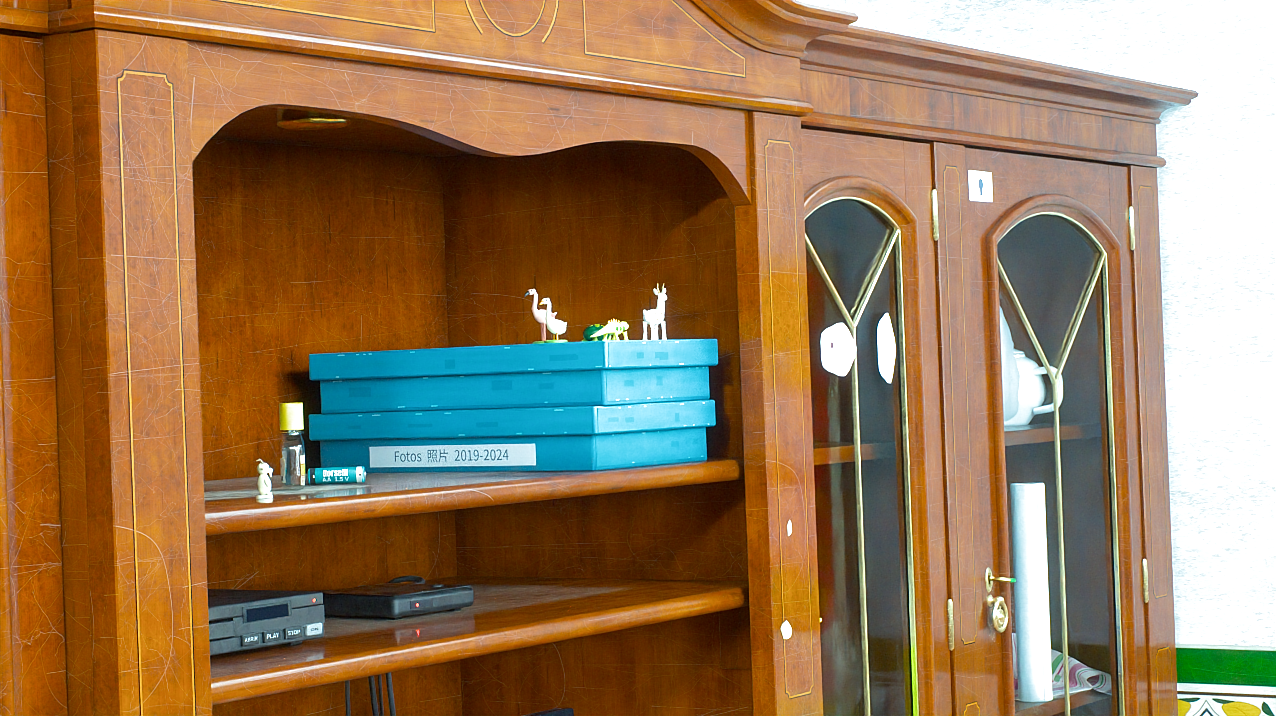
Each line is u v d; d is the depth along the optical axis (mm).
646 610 2282
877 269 2706
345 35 1910
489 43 2059
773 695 2398
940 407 2806
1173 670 3317
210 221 2409
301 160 2520
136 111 1726
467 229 2688
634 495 2571
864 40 2604
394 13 1959
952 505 2809
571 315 2612
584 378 2282
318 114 2179
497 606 2320
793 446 2439
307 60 1882
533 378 2311
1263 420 3338
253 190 2461
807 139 2579
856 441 2653
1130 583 3201
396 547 2622
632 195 2566
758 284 2400
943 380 2804
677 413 2374
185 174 1763
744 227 2408
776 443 2413
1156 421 3298
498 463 2332
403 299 2645
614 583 2527
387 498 1987
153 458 1728
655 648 2560
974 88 2883
